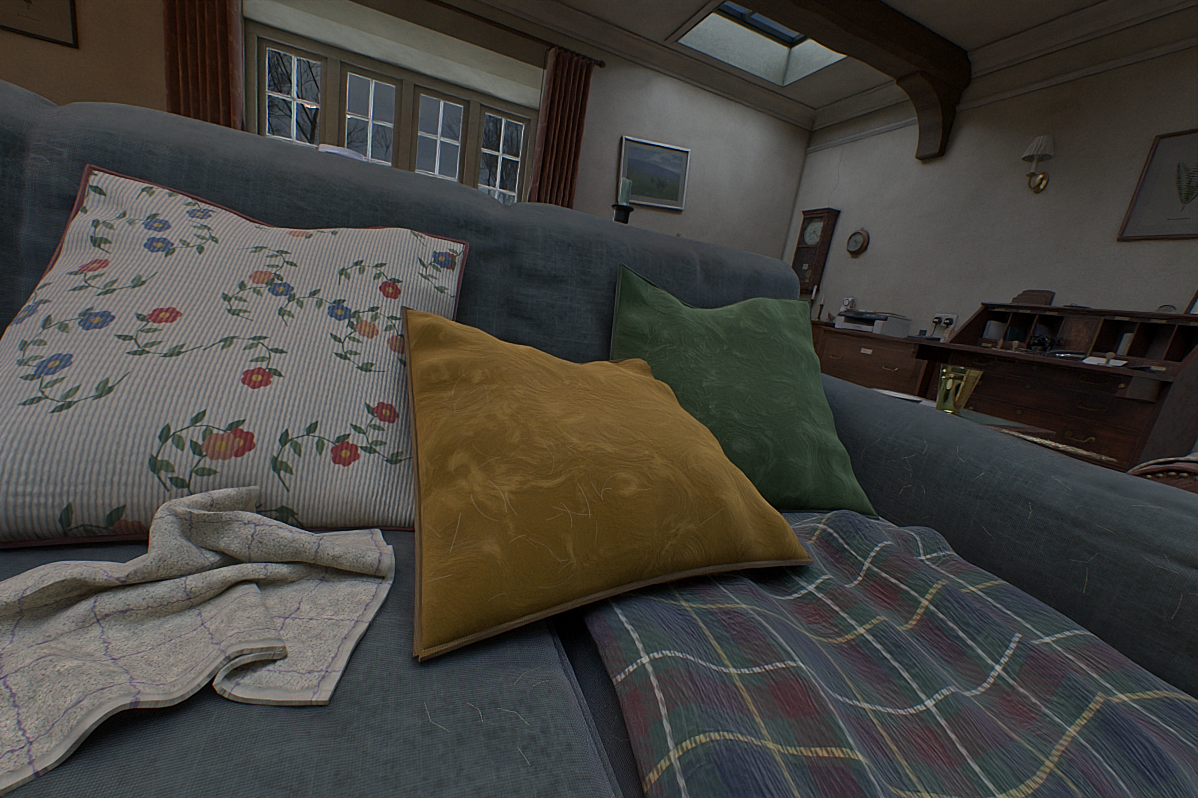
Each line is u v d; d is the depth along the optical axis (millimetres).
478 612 339
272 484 432
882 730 347
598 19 3477
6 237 530
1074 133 2736
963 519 648
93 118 560
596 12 3407
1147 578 488
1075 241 2704
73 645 297
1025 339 2728
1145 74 2484
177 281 490
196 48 2742
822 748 301
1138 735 357
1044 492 577
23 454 371
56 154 535
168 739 254
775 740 311
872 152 3924
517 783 263
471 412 475
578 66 3431
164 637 314
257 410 442
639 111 3879
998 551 608
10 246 532
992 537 615
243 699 276
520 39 3430
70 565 323
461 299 708
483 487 410
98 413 394
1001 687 410
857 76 3695
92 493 383
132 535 406
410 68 3902
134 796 228
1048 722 376
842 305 4106
